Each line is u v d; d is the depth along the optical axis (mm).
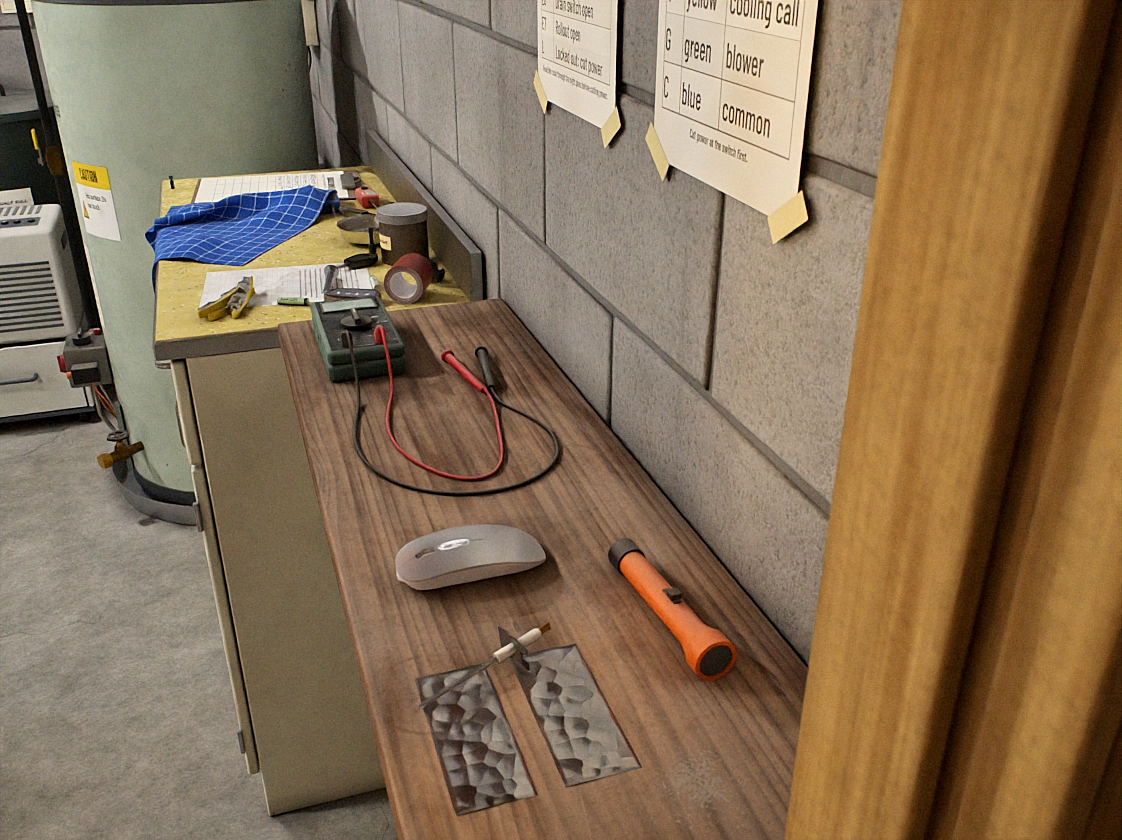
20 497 2607
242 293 1414
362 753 1700
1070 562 228
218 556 1460
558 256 1097
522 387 1078
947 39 241
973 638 264
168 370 2348
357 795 1736
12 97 2992
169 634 2118
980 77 219
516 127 1162
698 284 766
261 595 1506
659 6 750
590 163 948
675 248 796
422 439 973
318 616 1554
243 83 2132
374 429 991
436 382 1089
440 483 899
